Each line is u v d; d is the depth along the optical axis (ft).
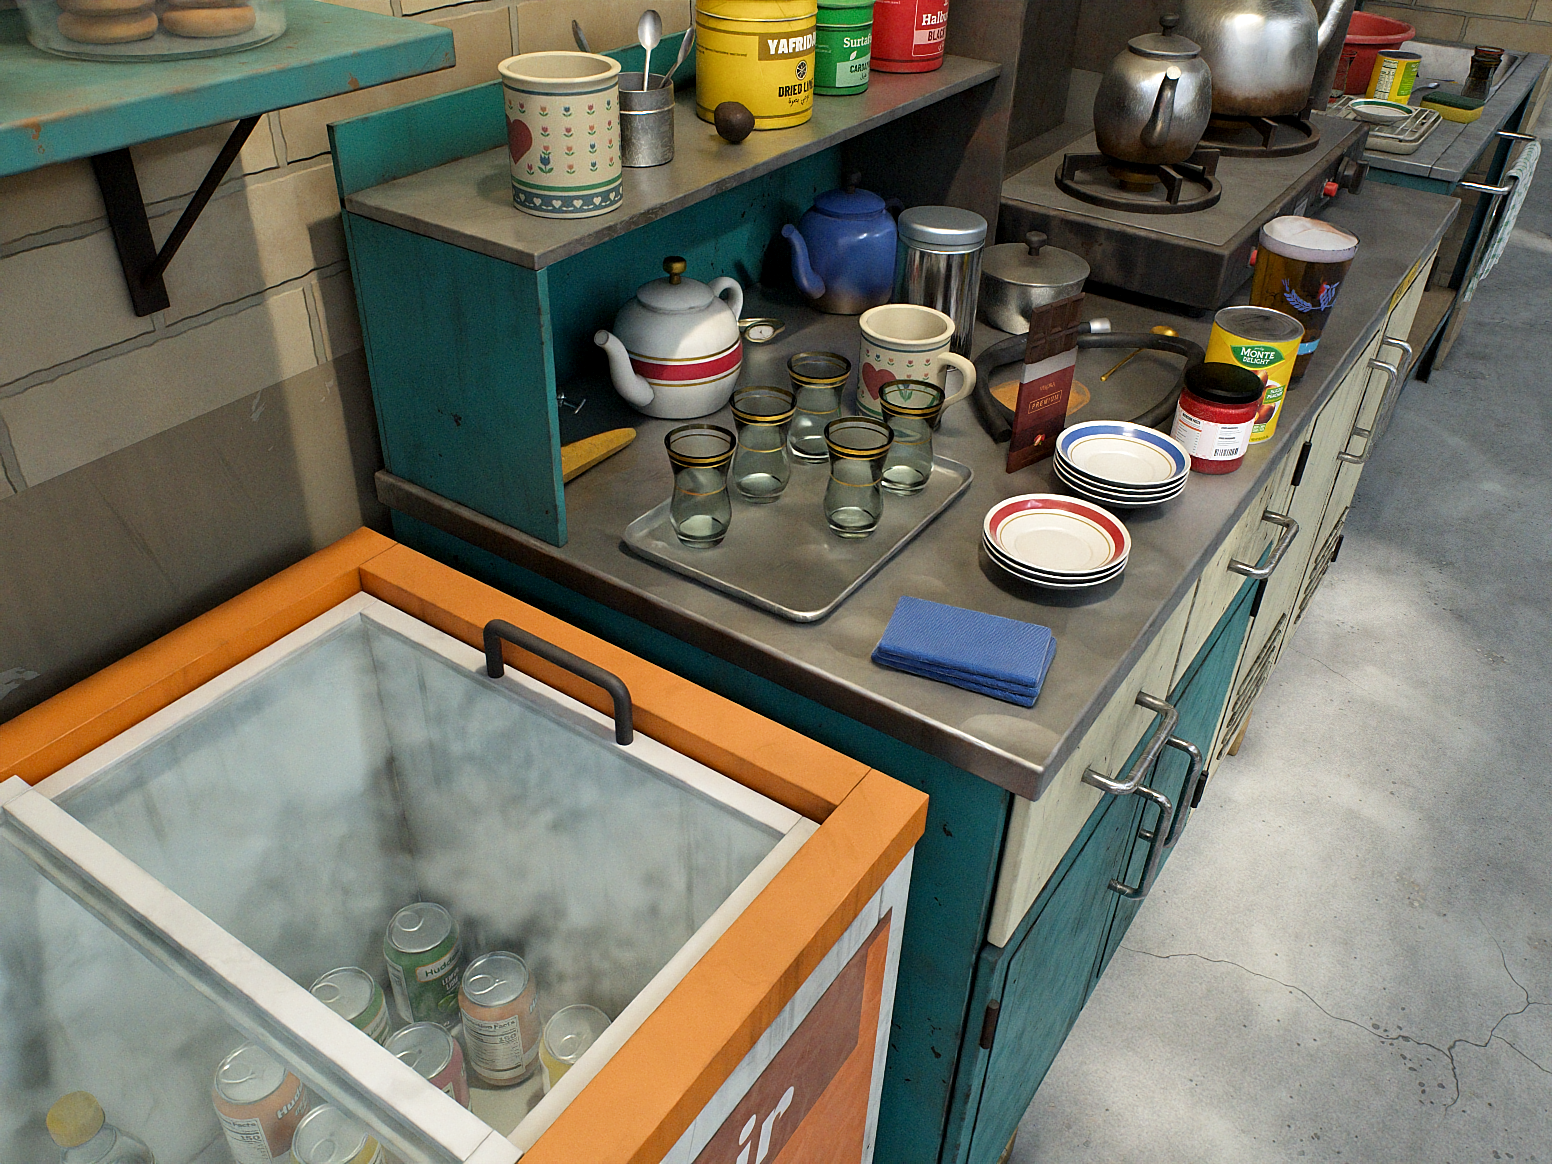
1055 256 4.286
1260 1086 5.138
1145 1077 5.156
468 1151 1.941
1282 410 3.923
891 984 2.876
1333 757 6.782
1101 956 4.550
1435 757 6.806
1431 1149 4.932
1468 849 6.256
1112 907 4.340
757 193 4.451
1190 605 3.516
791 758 2.661
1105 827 3.578
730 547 3.180
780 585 3.050
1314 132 5.376
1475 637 7.713
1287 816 6.407
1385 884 6.051
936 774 2.774
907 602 2.906
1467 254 10.119
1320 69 5.775
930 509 3.359
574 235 2.829
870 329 3.575
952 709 2.706
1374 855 6.204
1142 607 3.036
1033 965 3.372
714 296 3.751
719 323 3.651
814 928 2.293
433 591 3.116
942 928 3.012
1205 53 5.109
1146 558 3.212
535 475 3.088
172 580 3.174
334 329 3.325
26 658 2.915
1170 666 3.593
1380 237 5.269
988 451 3.651
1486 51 7.961
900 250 3.924
